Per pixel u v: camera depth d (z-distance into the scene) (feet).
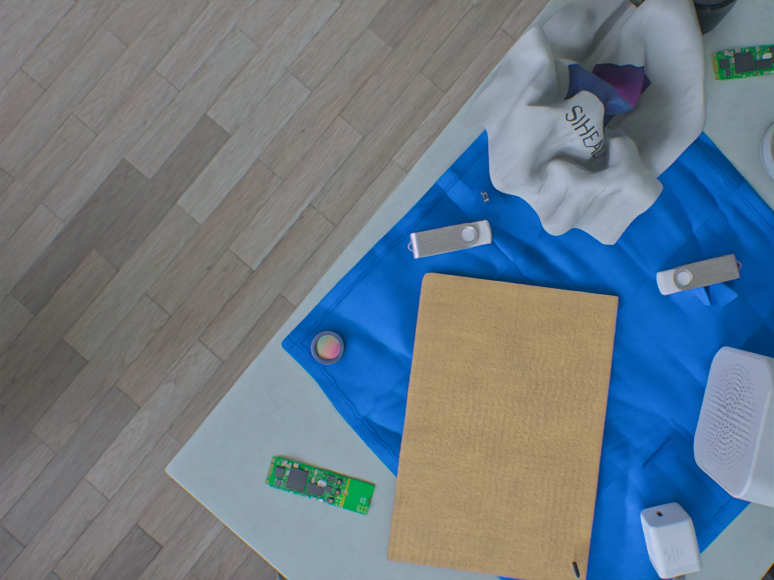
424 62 3.704
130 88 3.685
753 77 1.383
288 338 1.351
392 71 3.700
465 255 1.360
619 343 1.355
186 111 3.682
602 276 1.361
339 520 1.340
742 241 1.366
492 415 1.332
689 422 1.347
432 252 1.320
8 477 3.594
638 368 1.353
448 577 1.337
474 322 1.338
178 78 3.690
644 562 1.338
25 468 3.596
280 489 1.342
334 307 1.354
